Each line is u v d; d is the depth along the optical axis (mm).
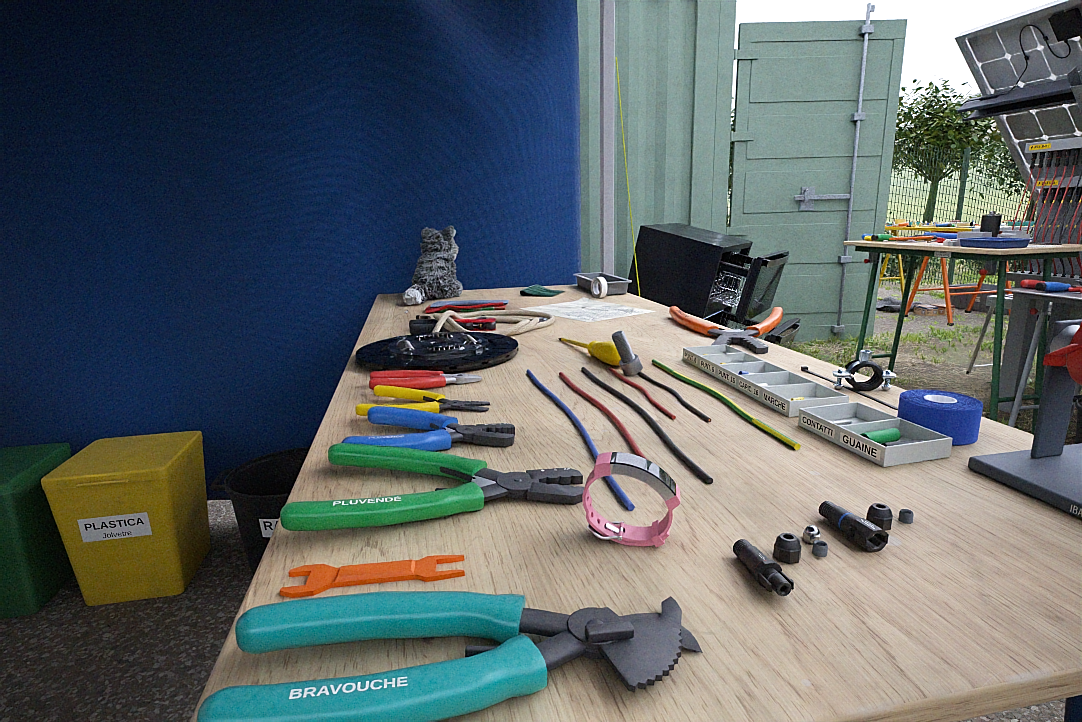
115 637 1570
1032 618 355
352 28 1860
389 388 801
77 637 1574
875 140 4369
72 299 1862
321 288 2004
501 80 1946
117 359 1943
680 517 483
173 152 1839
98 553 1660
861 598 377
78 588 1787
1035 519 465
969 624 352
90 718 1314
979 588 384
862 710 295
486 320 1290
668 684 313
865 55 4191
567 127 2035
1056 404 535
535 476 540
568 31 1971
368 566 416
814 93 4281
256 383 2035
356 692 278
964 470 553
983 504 490
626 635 327
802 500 505
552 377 904
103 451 1762
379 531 474
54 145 1756
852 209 4482
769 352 1023
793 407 702
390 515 467
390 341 1119
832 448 612
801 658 329
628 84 4079
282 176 1891
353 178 1963
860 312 4678
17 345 1861
